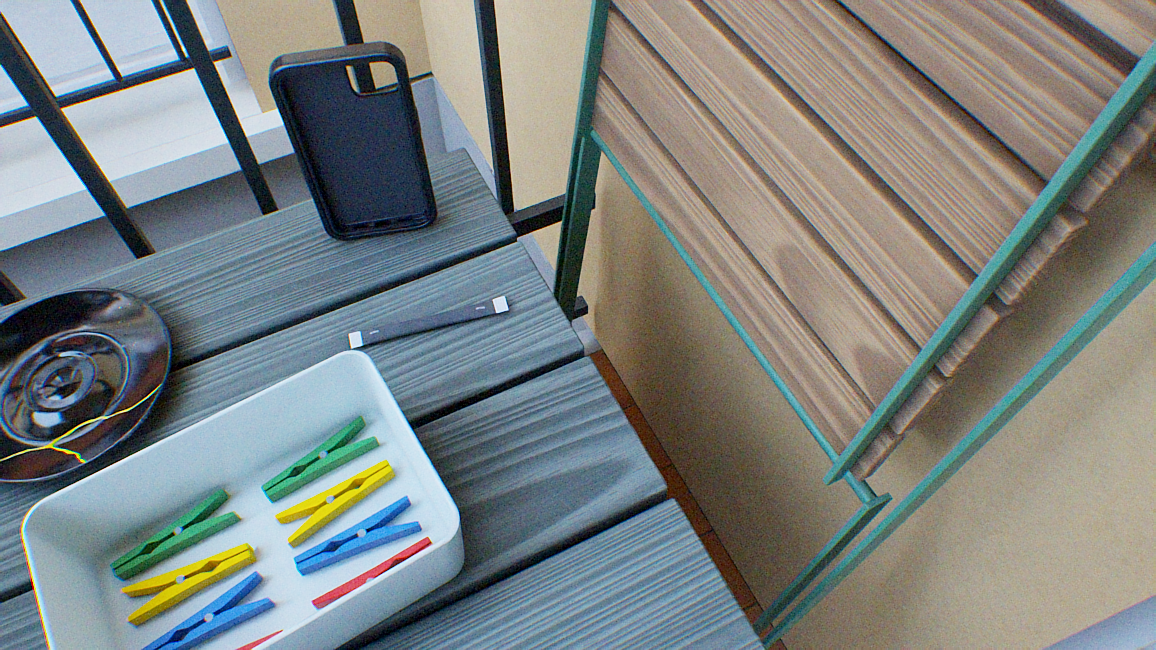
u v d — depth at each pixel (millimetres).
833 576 522
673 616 442
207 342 550
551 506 480
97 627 418
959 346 356
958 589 543
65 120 563
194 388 529
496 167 796
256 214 1563
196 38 557
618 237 905
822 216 414
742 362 728
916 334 378
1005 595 497
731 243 499
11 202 1282
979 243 330
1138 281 287
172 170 1346
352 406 497
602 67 582
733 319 552
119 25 1375
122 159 1336
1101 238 342
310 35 1330
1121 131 263
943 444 500
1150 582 385
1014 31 287
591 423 512
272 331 562
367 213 595
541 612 444
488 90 714
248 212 1550
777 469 745
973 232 331
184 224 1502
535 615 443
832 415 457
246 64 1317
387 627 447
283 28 1299
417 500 480
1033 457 430
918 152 345
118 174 1316
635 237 857
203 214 1505
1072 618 447
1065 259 363
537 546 466
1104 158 271
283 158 1493
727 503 905
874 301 405
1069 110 278
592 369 535
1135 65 265
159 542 457
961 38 308
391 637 437
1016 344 411
